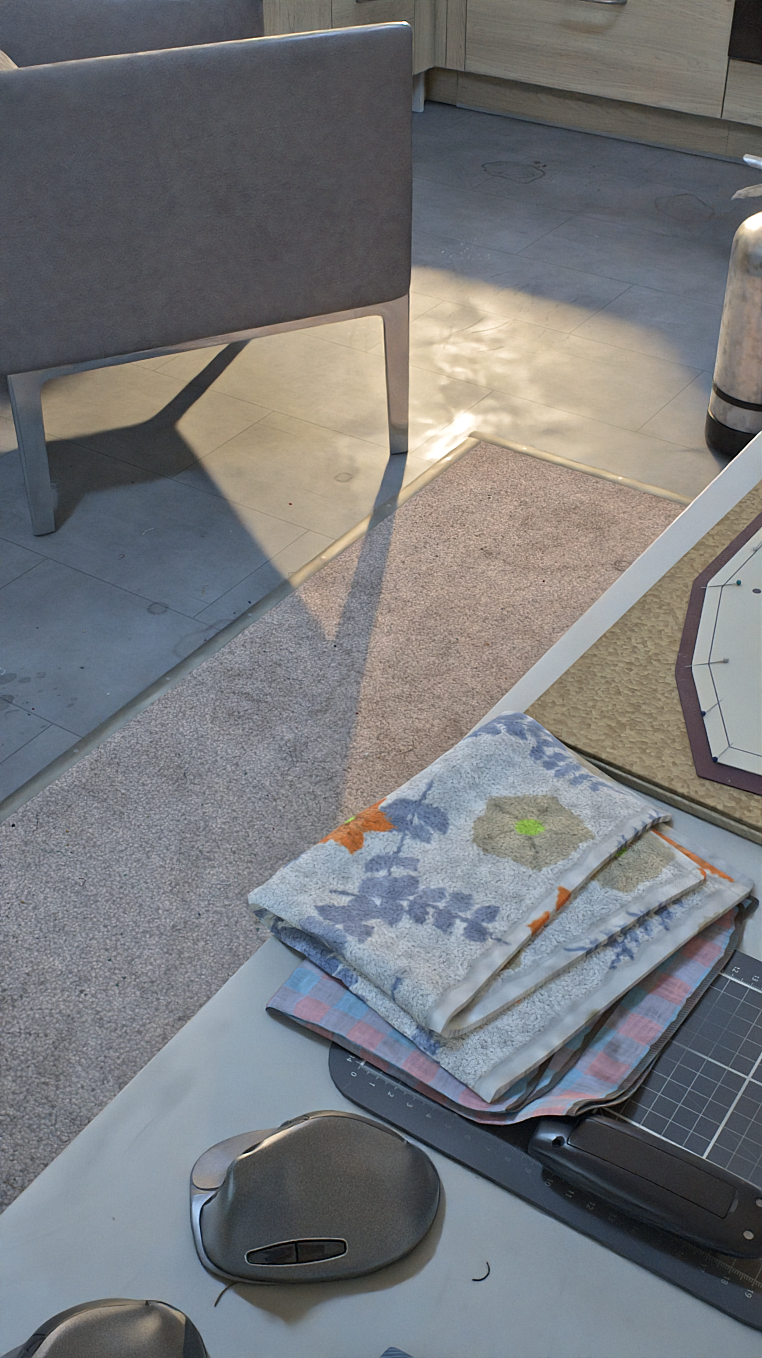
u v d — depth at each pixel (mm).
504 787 793
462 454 2626
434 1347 571
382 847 757
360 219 2319
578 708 860
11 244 2107
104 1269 597
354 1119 611
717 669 885
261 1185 572
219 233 2229
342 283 2369
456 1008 666
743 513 1029
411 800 780
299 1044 685
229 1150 635
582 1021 675
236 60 2102
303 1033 690
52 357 2233
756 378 2500
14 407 2273
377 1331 576
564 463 2598
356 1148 601
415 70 4038
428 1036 669
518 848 752
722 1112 651
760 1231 584
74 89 2029
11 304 2158
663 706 861
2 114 2007
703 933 731
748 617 927
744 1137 640
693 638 912
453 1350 570
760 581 958
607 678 882
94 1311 546
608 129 3983
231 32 2665
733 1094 658
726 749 826
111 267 2188
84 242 2149
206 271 2256
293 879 738
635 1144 610
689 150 3883
